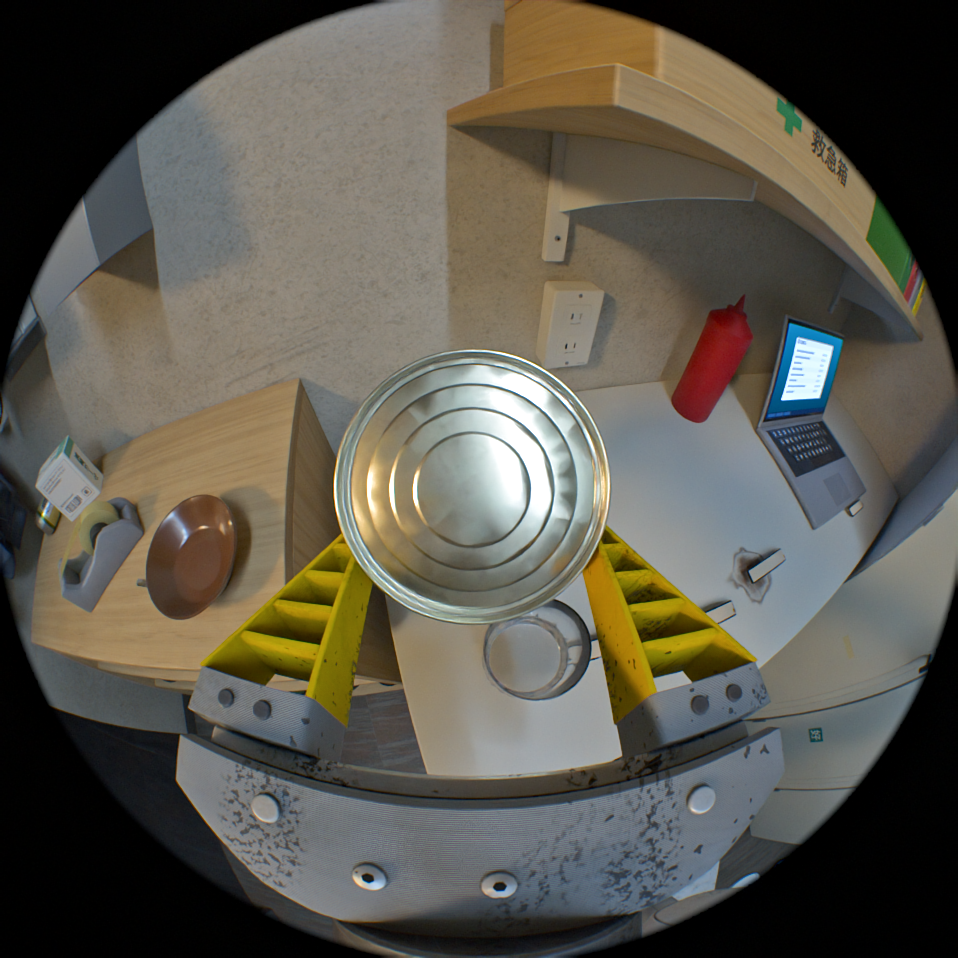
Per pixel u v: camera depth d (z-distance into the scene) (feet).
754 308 1.525
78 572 0.623
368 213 0.850
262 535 0.875
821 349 1.378
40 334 0.391
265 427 1.116
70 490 0.755
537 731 0.915
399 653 1.065
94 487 0.878
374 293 1.103
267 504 0.934
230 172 0.535
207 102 0.257
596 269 1.222
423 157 0.734
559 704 0.967
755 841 1.256
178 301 0.795
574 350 1.434
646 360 1.742
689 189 0.441
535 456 0.302
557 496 0.305
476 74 0.495
